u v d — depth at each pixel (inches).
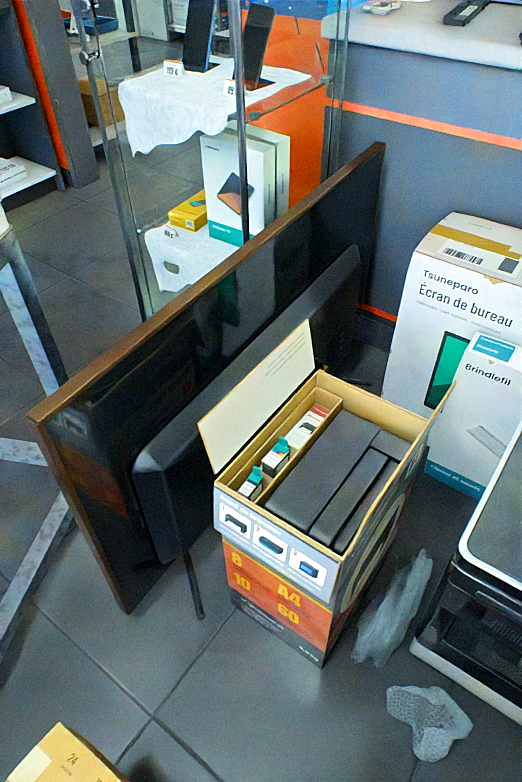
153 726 40.78
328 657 43.61
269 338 43.94
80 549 51.06
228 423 33.26
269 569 37.15
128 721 41.03
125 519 37.29
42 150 99.65
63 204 99.82
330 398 40.94
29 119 96.41
